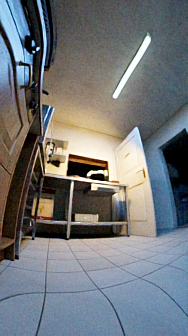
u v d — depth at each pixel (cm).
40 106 58.1
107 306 20.8
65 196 206.8
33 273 37.8
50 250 81.2
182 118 198.7
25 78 32.7
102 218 212.7
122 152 253.3
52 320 17.9
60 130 263.0
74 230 187.8
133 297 23.2
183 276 29.2
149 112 230.8
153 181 272.2
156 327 17.9
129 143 230.2
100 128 290.0
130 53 119.6
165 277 30.5
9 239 47.3
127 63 138.7
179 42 102.5
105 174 249.6
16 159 46.9
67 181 169.8
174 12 90.7
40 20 23.8
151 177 281.1
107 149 287.4
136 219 174.1
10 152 40.4
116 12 88.0
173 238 103.8
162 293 23.6
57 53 124.4
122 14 88.7
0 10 16.8
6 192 40.3
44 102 217.2
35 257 60.0
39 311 19.2
